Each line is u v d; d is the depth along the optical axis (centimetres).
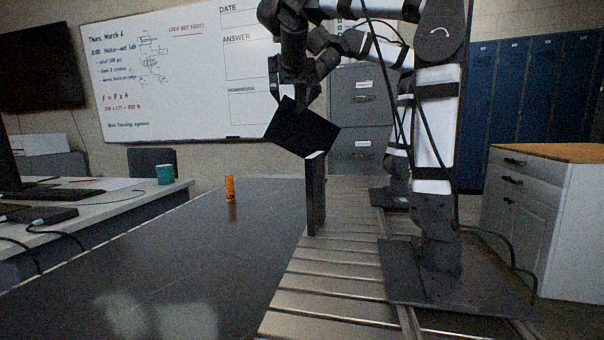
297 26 45.7
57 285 46.7
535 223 135.2
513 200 154.9
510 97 270.1
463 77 173.6
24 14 258.5
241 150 231.4
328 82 131.2
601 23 271.9
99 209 85.7
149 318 37.5
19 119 296.3
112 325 36.5
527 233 141.6
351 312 37.0
